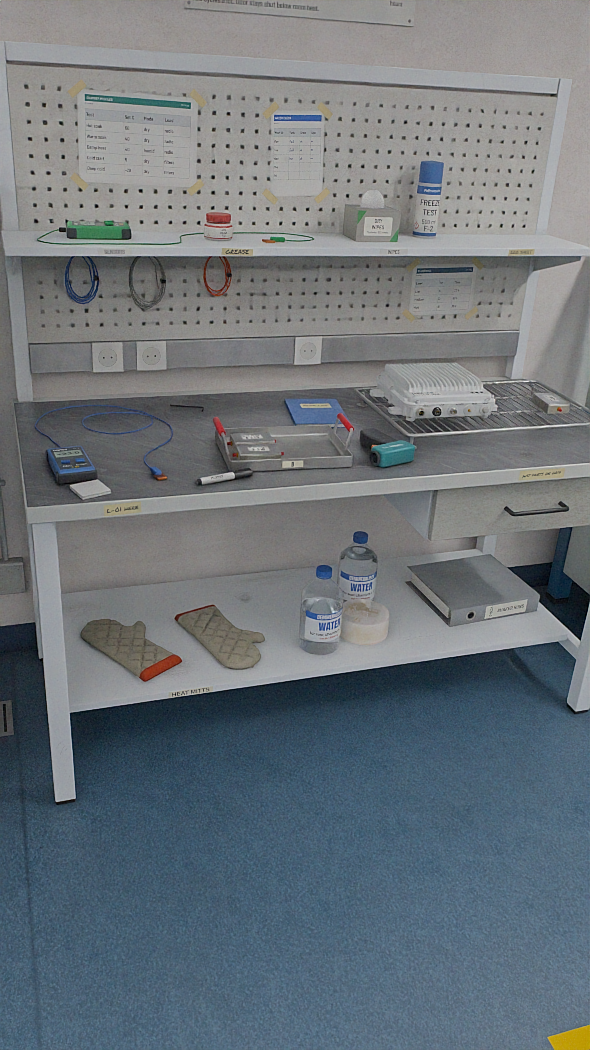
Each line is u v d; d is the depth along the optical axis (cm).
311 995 185.0
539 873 217.3
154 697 236.6
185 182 234.2
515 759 254.1
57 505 190.0
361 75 236.6
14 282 232.6
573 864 220.4
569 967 194.3
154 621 267.2
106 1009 179.8
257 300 254.3
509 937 200.3
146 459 214.7
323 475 211.7
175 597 280.1
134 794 233.8
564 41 255.5
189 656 252.1
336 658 255.0
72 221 224.0
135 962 189.7
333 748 254.2
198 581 289.8
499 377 293.5
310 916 202.5
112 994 182.8
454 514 225.7
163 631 262.7
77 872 210.1
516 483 227.3
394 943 197.3
